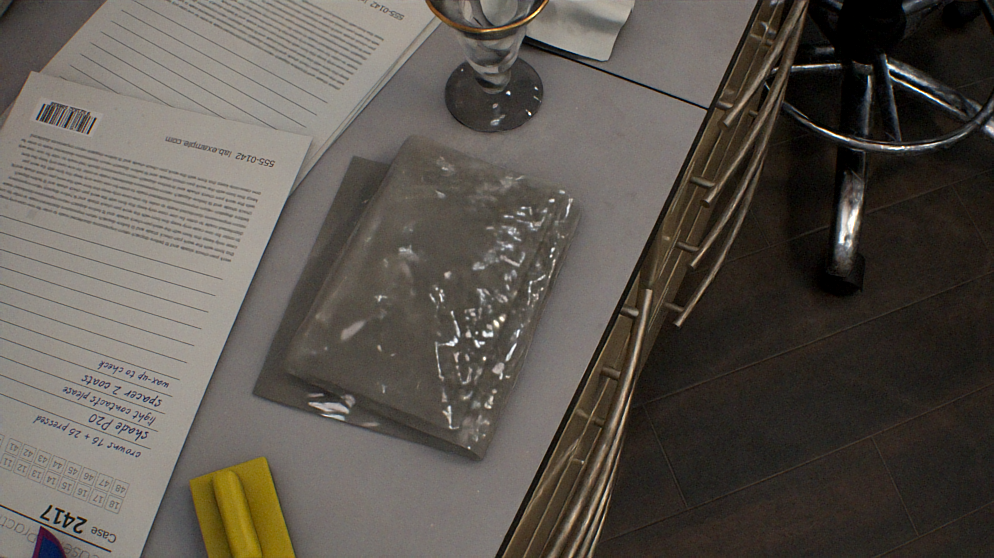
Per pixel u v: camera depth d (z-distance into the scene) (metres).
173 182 0.684
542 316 0.645
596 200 0.678
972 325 1.533
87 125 0.704
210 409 0.624
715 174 1.148
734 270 1.578
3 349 0.638
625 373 0.749
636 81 0.716
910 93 1.553
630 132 0.699
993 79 1.722
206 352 0.635
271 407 0.624
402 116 0.707
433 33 0.736
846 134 1.436
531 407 0.622
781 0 1.139
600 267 0.658
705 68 0.720
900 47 1.750
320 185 0.686
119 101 0.711
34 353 0.636
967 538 1.398
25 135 0.701
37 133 0.702
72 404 0.622
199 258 0.661
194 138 0.698
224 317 0.644
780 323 1.541
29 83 0.715
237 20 0.743
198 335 0.639
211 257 0.661
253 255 0.660
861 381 1.501
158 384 0.627
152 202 0.679
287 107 0.710
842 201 1.484
